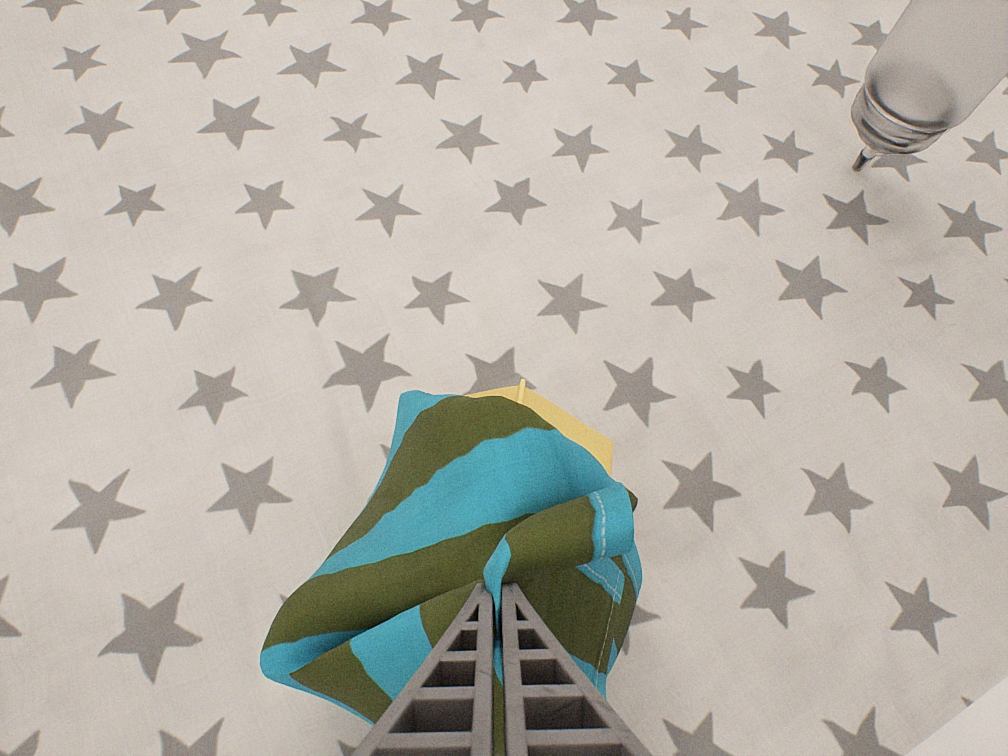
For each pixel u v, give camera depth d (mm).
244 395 358
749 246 426
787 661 323
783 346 396
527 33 492
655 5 516
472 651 130
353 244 403
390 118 447
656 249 419
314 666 192
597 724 108
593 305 398
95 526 324
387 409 361
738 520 350
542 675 128
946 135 481
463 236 412
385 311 386
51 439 340
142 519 327
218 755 289
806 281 417
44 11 464
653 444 364
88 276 381
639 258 415
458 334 383
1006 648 333
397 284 394
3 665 296
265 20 477
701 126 466
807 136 470
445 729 114
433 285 396
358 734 296
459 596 176
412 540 204
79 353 361
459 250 407
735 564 340
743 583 337
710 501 353
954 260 434
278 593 318
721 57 497
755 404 379
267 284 387
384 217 413
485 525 188
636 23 506
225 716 295
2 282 375
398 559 201
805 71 498
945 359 401
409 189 424
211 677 301
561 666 124
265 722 295
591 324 393
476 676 120
